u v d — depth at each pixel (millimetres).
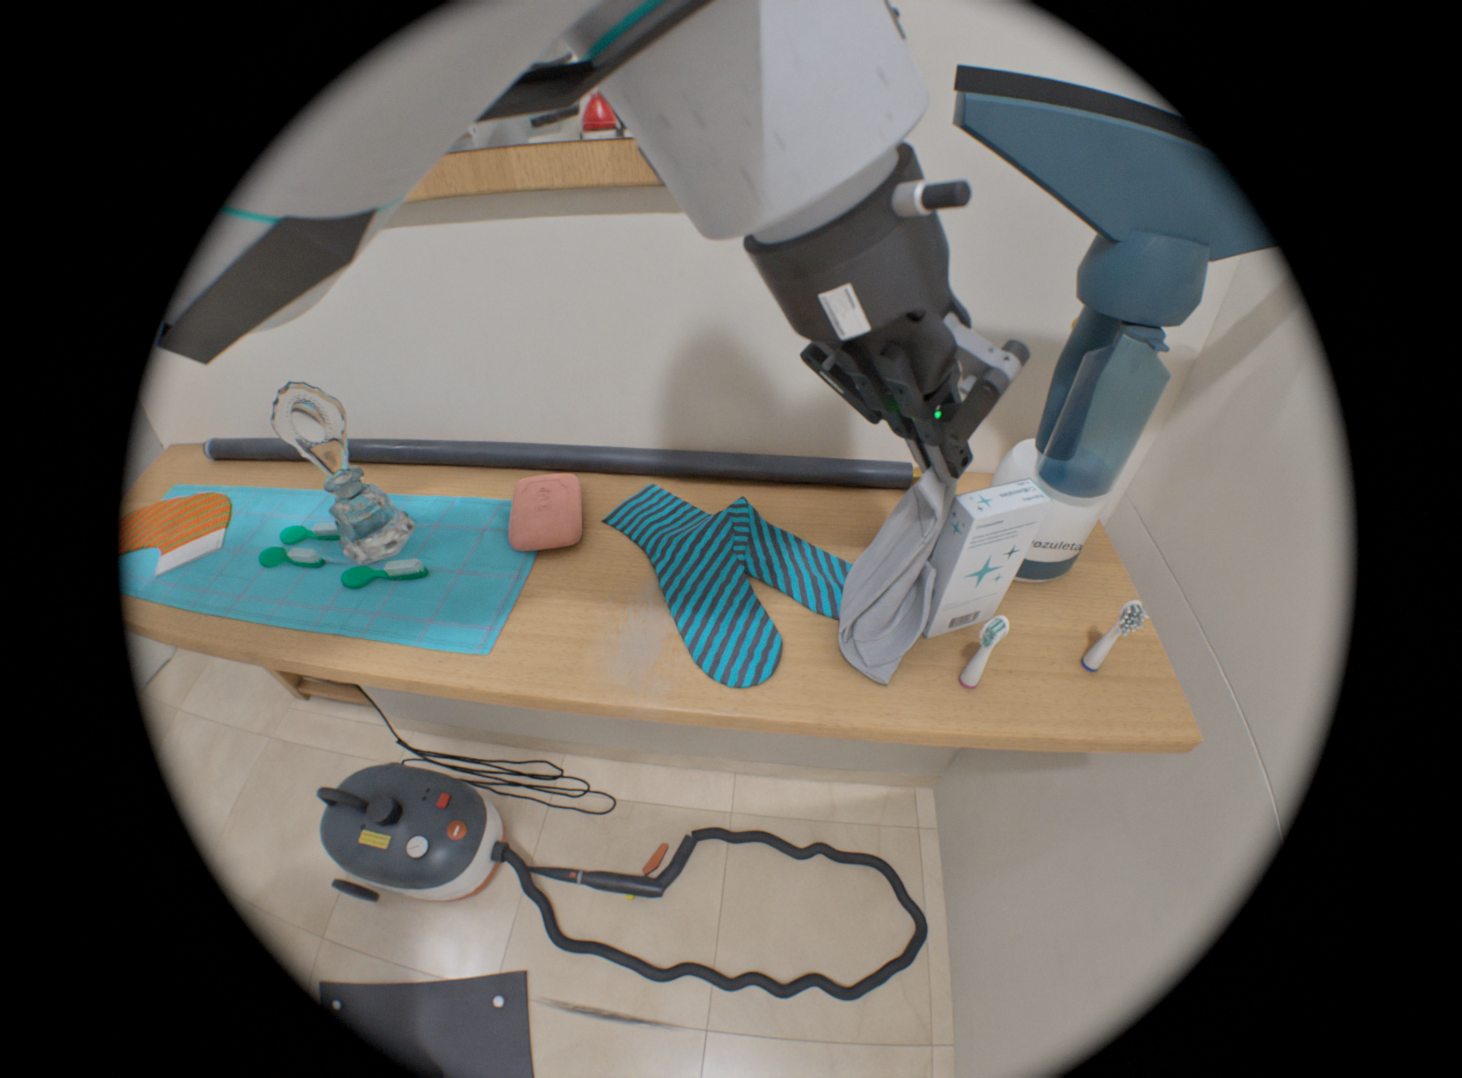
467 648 404
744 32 126
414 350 522
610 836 1092
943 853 1034
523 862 982
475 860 924
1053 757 660
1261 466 363
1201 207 249
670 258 440
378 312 494
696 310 470
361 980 864
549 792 1151
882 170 176
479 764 1199
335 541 490
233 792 1110
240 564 469
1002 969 704
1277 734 324
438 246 445
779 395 522
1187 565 449
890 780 1140
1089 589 440
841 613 393
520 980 887
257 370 551
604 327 490
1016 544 353
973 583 371
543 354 515
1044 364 468
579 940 951
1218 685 396
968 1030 770
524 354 516
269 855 1017
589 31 134
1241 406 385
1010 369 208
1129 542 541
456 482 552
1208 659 412
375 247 447
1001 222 391
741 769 1173
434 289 474
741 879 1033
